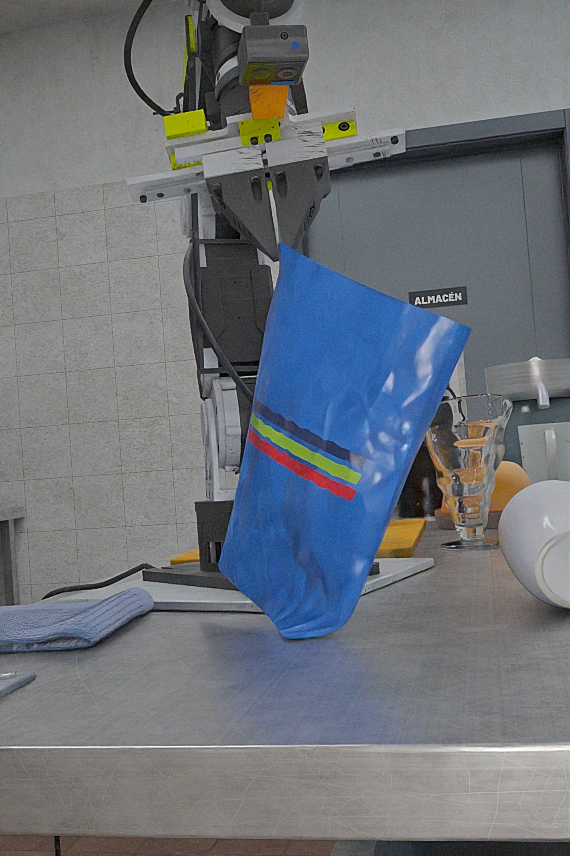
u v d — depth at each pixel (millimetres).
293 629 642
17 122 3646
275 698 476
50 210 3612
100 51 3579
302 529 648
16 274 3637
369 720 425
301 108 713
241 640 634
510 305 3364
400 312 610
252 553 698
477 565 931
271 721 435
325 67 3399
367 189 3475
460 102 3299
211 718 447
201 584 849
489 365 3376
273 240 660
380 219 3463
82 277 3581
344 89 3384
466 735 392
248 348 878
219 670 548
